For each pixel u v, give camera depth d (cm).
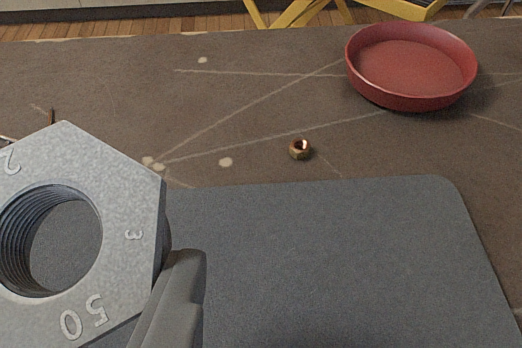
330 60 39.3
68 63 39.7
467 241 26.4
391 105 33.8
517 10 205.5
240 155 32.0
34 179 12.8
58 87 37.5
